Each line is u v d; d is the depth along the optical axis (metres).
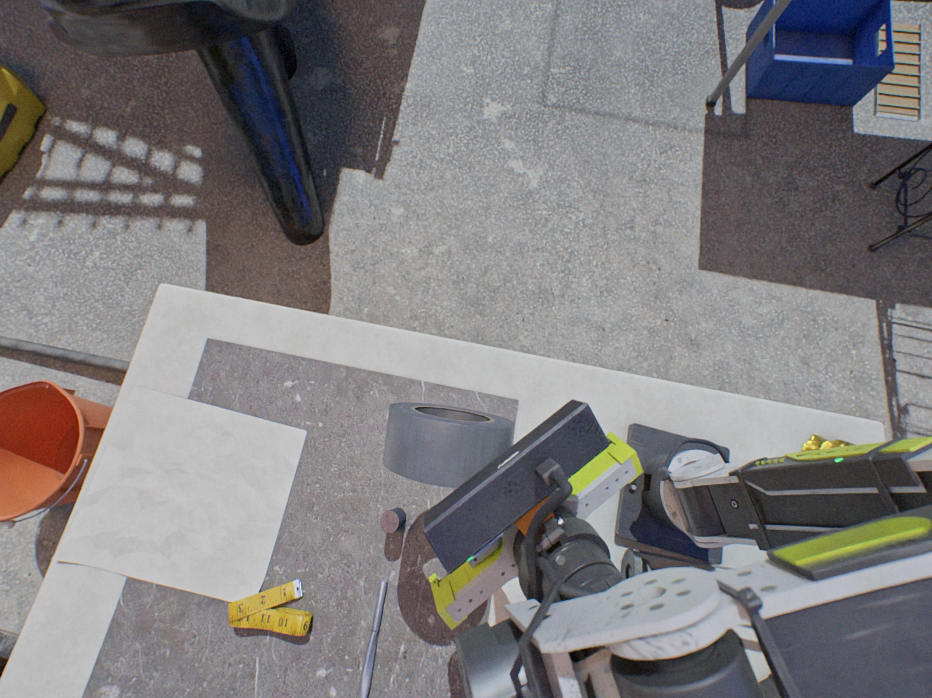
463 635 0.226
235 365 0.614
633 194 1.526
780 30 1.677
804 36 1.671
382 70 1.650
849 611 0.157
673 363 1.382
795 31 1.675
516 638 0.218
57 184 1.525
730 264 1.464
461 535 0.242
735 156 1.564
